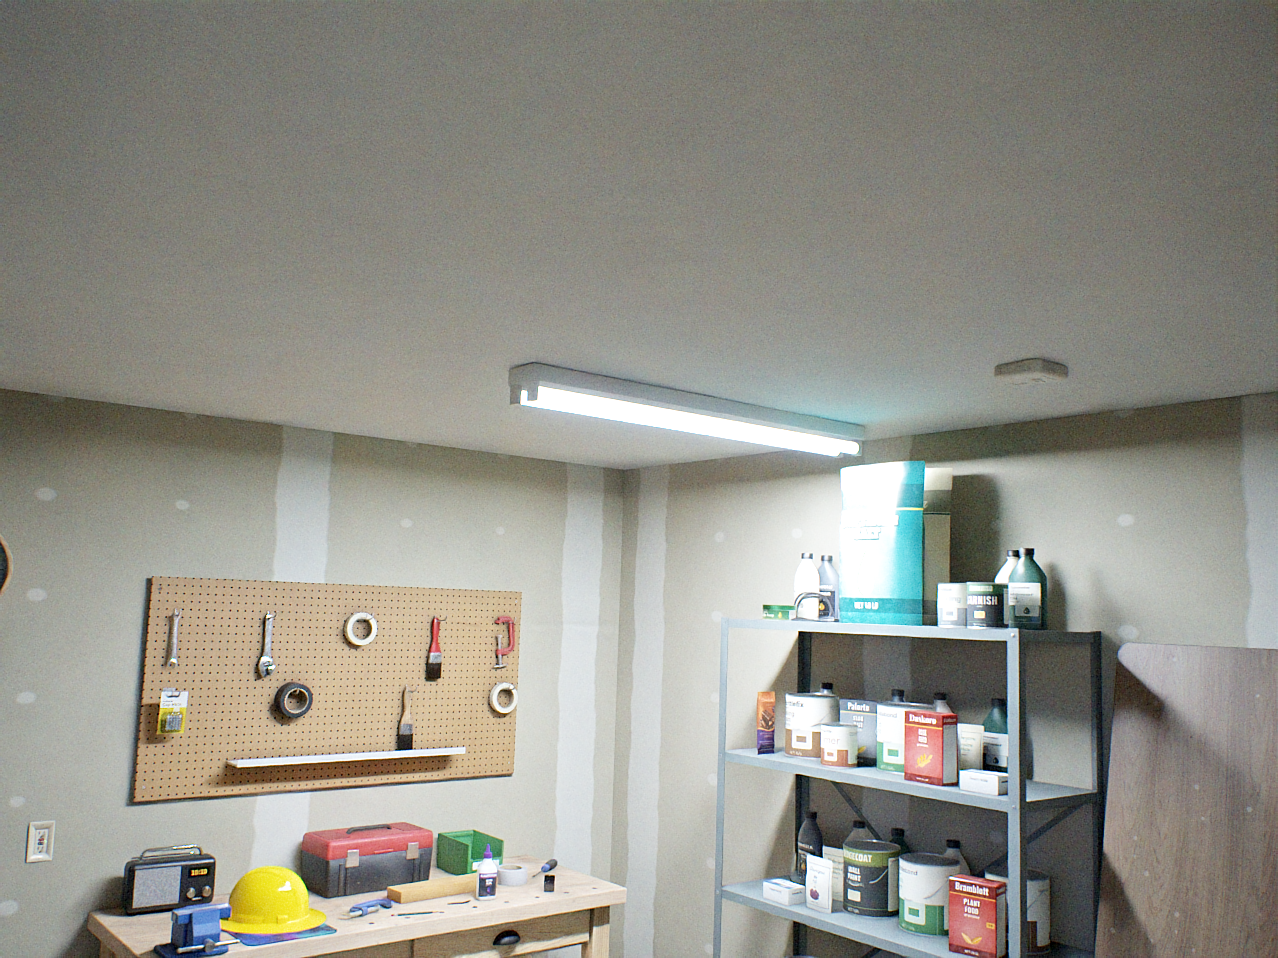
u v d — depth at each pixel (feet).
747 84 4.205
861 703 11.444
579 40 3.920
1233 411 9.539
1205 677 9.259
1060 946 10.134
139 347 9.074
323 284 7.074
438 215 5.742
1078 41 3.814
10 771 10.968
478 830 14.131
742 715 13.690
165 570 12.000
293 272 6.835
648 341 8.288
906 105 4.333
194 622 12.073
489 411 11.530
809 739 11.654
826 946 12.345
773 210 5.509
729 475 14.286
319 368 9.662
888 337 7.929
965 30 3.767
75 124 4.771
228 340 8.717
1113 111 4.324
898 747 10.758
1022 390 9.588
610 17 3.761
